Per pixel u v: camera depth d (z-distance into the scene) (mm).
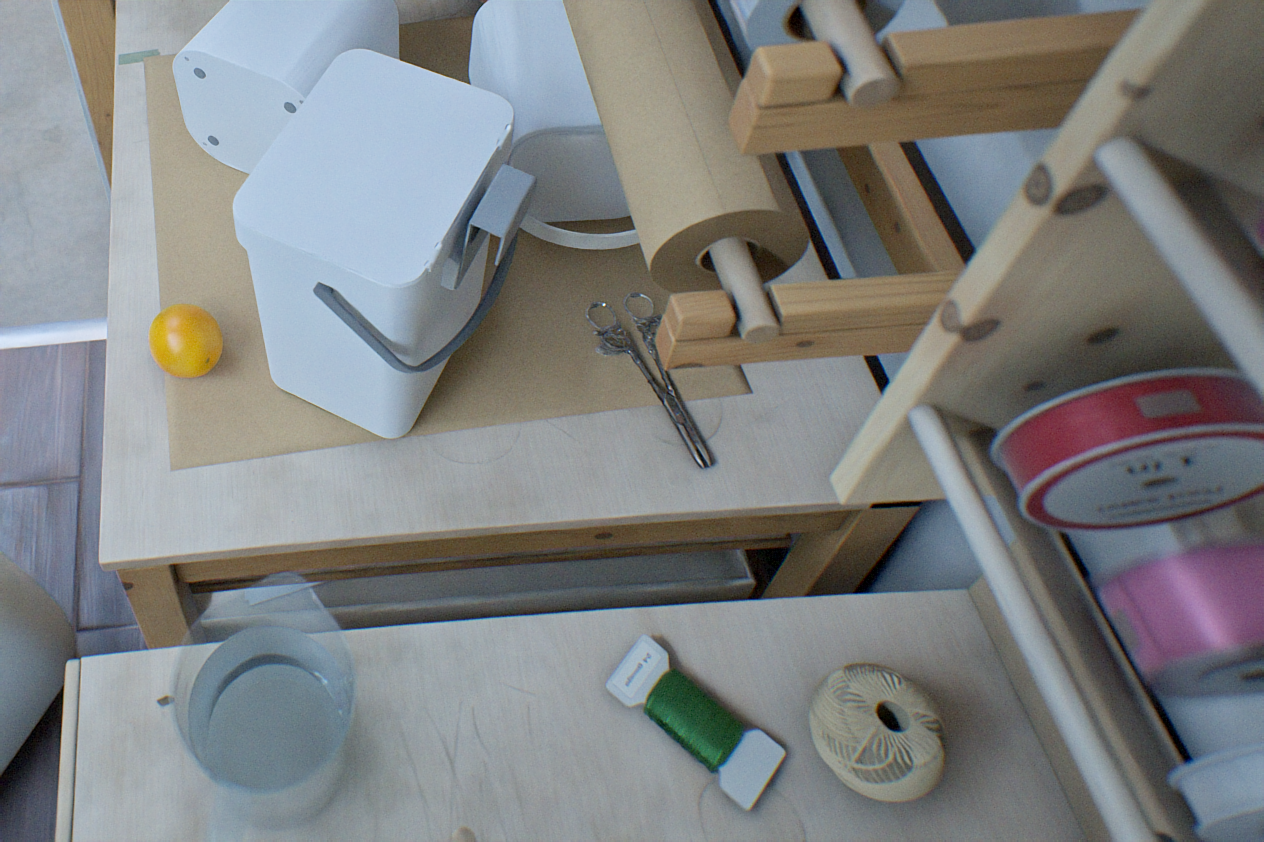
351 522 1006
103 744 913
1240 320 426
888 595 952
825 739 853
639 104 888
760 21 669
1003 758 882
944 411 642
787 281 1131
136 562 1002
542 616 952
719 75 886
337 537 999
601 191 1137
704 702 895
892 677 853
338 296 900
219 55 1124
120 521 1018
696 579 1260
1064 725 547
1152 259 541
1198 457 571
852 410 1047
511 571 1309
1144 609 555
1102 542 832
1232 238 480
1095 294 561
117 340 1129
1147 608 554
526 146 1080
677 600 1278
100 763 905
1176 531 628
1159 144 479
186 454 1052
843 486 720
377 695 922
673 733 887
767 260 852
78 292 2247
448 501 1013
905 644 930
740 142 654
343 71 974
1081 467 574
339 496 1021
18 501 1995
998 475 644
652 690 902
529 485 1018
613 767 886
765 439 1034
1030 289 554
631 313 1113
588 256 1159
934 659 923
